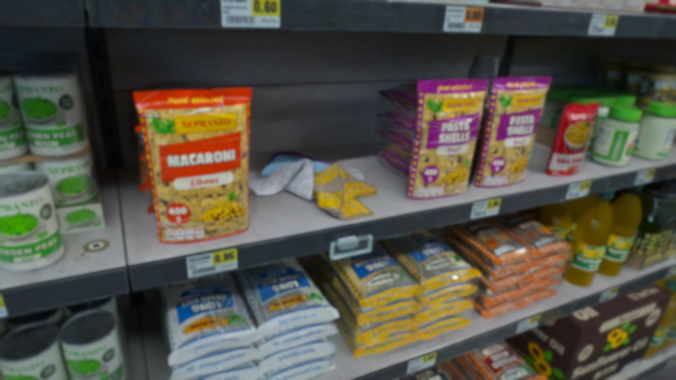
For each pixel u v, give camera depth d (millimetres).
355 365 903
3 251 549
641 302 1275
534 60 1272
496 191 891
